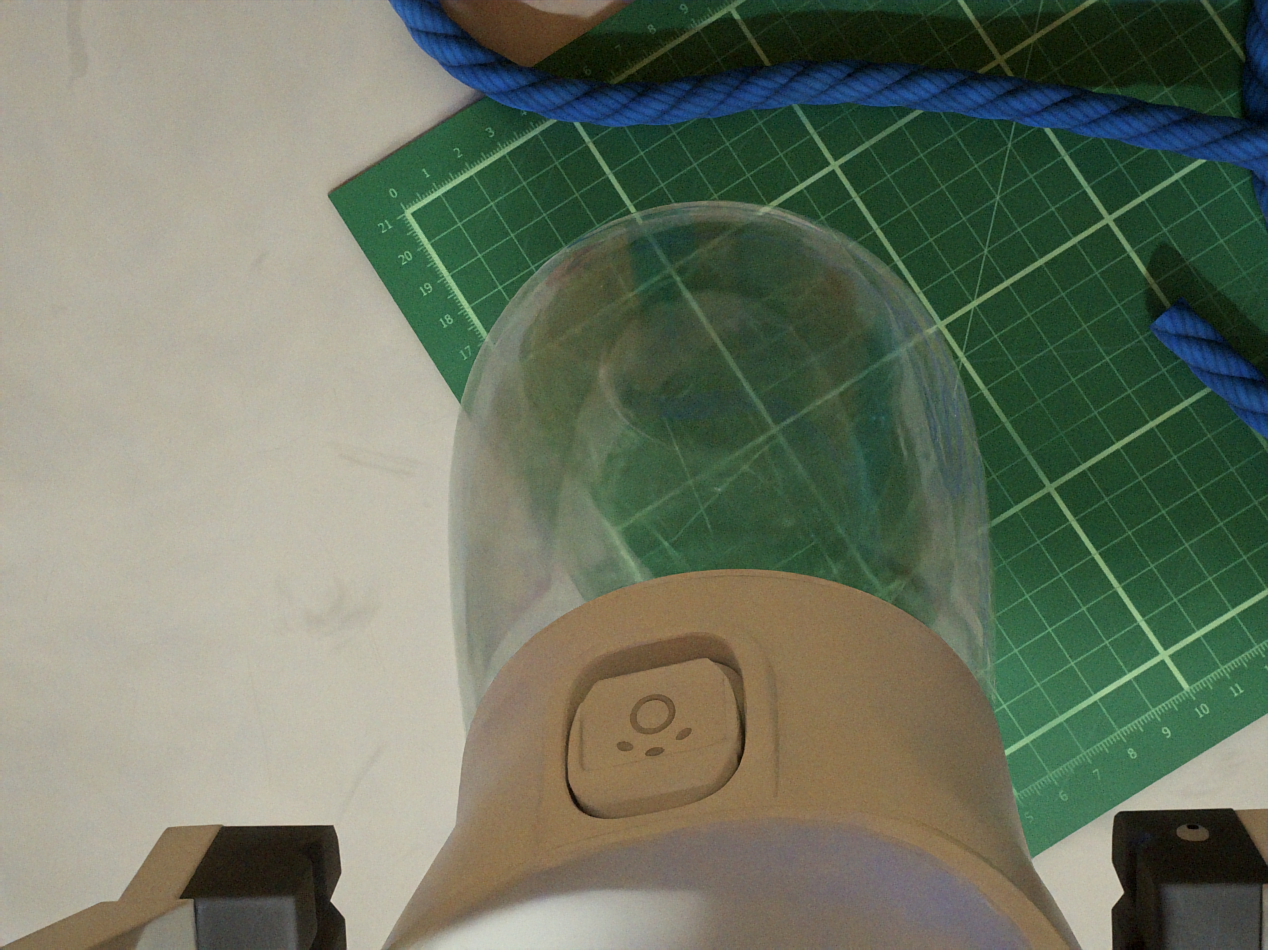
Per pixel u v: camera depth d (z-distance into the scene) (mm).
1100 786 503
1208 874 162
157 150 533
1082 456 511
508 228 524
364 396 524
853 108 522
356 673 517
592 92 515
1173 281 514
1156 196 516
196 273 530
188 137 533
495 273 523
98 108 535
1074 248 516
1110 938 501
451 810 513
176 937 164
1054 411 512
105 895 515
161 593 522
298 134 532
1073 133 518
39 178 534
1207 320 512
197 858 172
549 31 531
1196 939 162
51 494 526
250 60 534
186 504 524
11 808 519
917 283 517
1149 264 514
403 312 523
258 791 516
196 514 523
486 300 522
